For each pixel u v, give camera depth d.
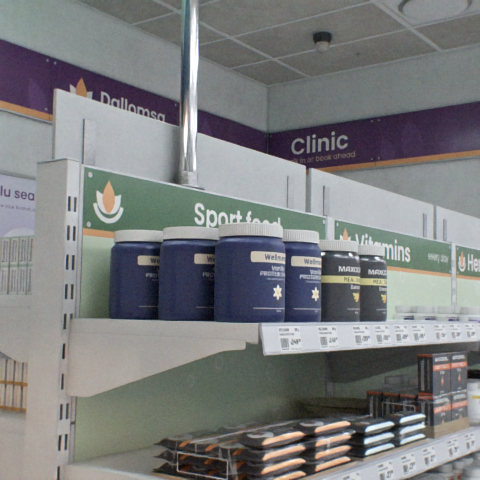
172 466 1.189
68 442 1.282
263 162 1.908
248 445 1.105
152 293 1.250
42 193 1.332
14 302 1.384
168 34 5.777
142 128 1.555
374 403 1.669
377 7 5.215
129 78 5.588
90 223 1.336
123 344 1.212
